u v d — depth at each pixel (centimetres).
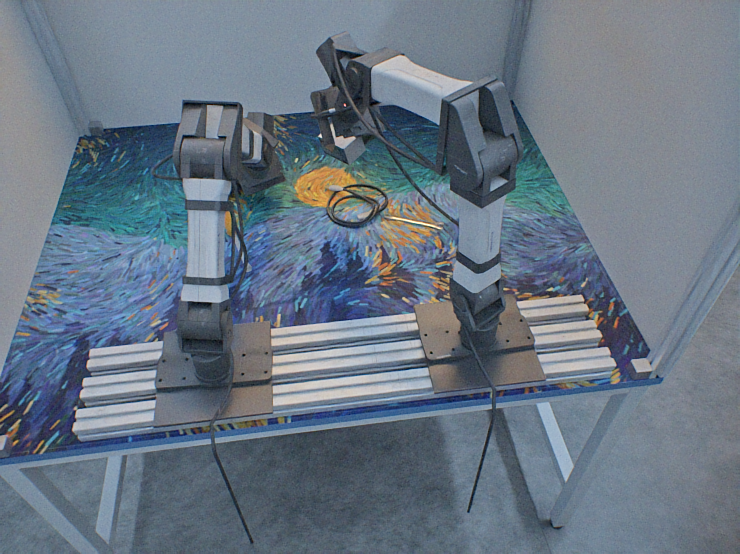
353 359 108.8
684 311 96.8
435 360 106.8
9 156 125.0
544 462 177.9
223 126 96.2
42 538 166.1
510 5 156.2
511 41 160.8
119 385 106.9
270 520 168.0
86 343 117.4
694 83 93.4
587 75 127.2
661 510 168.1
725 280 91.0
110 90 159.3
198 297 97.0
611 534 163.9
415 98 88.0
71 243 136.5
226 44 154.2
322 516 168.4
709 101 90.4
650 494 171.1
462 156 82.1
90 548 134.9
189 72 158.3
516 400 109.4
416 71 88.7
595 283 125.5
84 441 103.4
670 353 105.3
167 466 179.3
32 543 165.3
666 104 101.0
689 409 188.9
